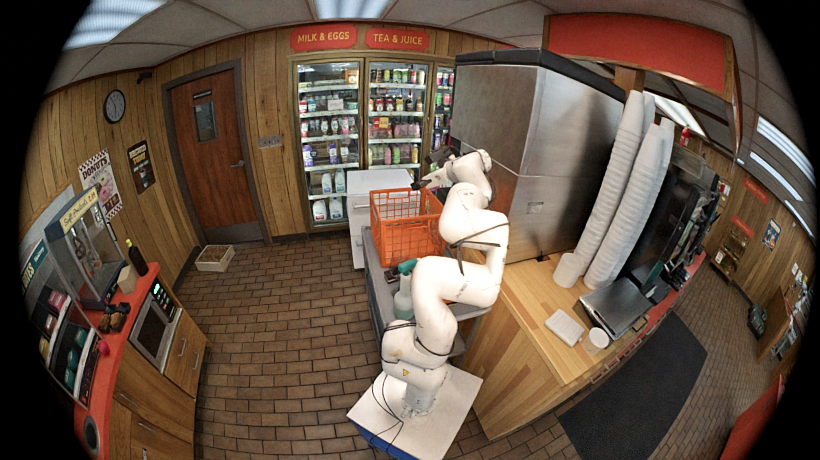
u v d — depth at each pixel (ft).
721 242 8.109
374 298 4.933
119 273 2.334
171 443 1.569
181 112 5.055
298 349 5.283
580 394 4.393
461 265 1.506
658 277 3.785
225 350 4.722
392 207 6.716
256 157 6.851
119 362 1.321
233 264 7.448
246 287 6.682
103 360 1.052
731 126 1.355
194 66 4.320
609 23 2.219
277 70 5.613
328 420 3.929
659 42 1.560
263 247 8.442
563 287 3.200
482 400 3.770
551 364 2.196
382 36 5.966
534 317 2.752
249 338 5.225
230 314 5.704
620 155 2.404
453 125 4.065
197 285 6.287
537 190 2.907
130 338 1.869
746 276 5.577
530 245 3.471
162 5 0.989
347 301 6.805
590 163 2.954
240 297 6.303
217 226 7.731
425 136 8.265
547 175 2.822
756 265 4.641
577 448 3.204
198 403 3.250
